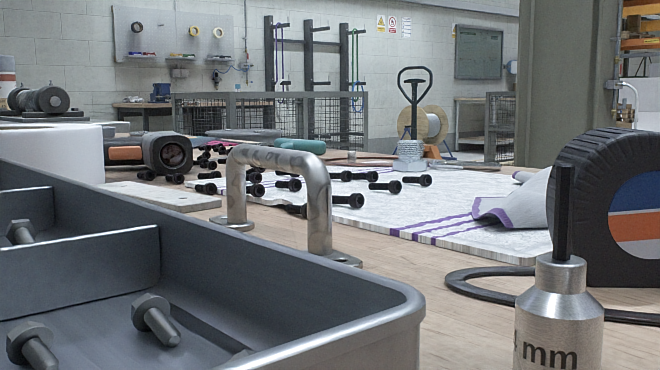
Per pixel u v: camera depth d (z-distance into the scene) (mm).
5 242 313
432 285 249
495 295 230
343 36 8005
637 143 235
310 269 163
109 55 6123
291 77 7627
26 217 333
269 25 7191
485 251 290
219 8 6870
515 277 259
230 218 353
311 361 107
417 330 129
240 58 7117
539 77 4723
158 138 597
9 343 165
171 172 606
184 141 607
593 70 4390
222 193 481
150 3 6342
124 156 636
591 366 157
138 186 492
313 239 281
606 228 241
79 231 312
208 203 421
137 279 231
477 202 409
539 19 4674
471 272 260
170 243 229
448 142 9798
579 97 4491
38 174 362
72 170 490
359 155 792
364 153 819
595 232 241
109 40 6107
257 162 319
